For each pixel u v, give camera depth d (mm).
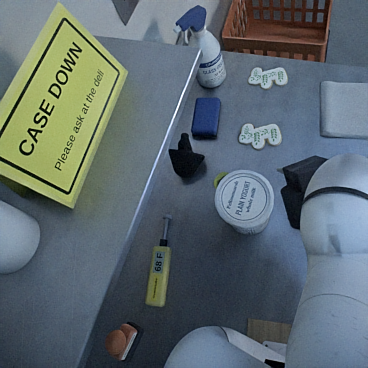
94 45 500
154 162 468
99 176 475
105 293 400
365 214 343
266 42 1191
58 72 448
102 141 502
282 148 920
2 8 508
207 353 321
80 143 473
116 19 767
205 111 988
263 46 1212
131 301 812
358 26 1633
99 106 503
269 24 1578
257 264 796
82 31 483
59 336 387
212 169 932
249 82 1034
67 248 434
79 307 397
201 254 831
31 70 417
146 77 544
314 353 253
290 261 785
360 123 903
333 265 328
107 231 435
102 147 497
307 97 979
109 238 430
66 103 457
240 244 824
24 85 409
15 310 410
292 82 1013
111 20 751
